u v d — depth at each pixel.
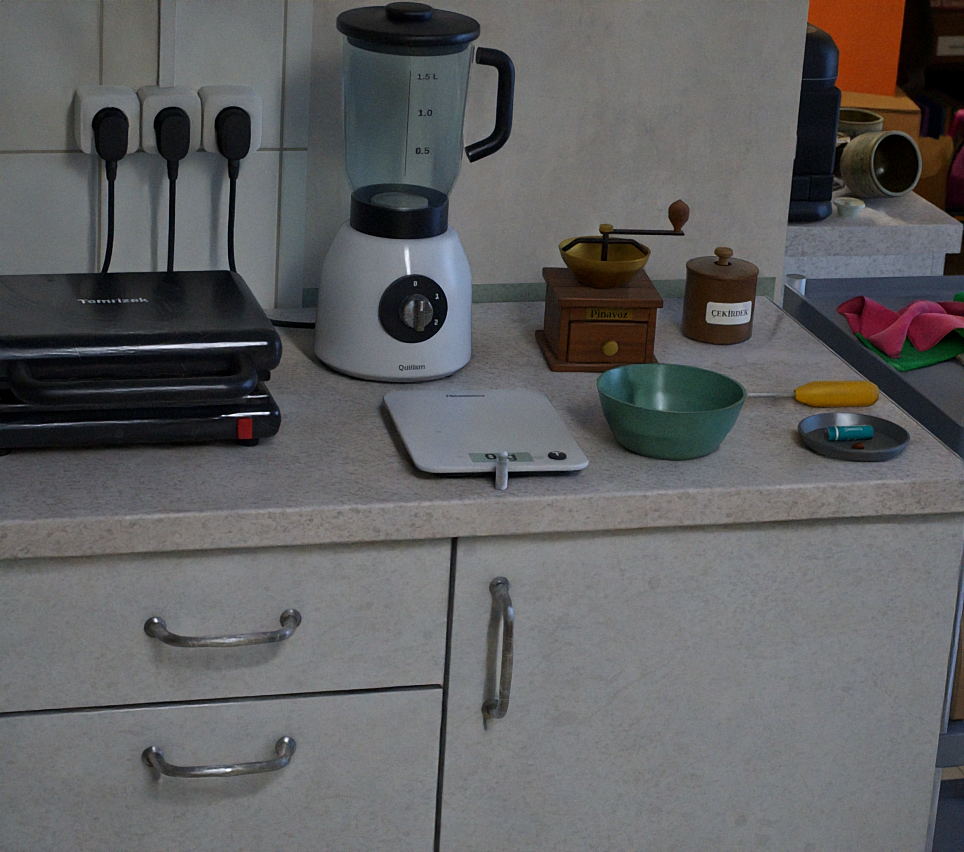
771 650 2.743
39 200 2.984
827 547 2.719
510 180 3.124
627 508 2.621
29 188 2.977
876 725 2.808
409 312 2.818
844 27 5.588
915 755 2.834
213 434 2.638
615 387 2.770
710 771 2.773
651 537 2.662
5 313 2.627
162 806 2.619
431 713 2.663
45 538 2.471
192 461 2.624
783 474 2.687
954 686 3.058
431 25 2.785
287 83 3.014
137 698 2.573
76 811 2.596
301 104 3.027
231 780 2.629
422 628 2.628
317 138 3.045
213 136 2.964
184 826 2.632
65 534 2.475
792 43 3.160
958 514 2.747
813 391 2.871
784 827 2.821
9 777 2.565
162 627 2.537
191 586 2.548
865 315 3.222
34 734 2.557
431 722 2.666
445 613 2.630
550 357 2.954
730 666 2.736
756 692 2.755
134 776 2.600
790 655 2.751
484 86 3.077
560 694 2.695
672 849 2.793
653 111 3.142
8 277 2.735
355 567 2.587
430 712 2.662
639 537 2.658
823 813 2.828
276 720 2.620
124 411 2.612
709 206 3.202
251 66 2.997
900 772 2.836
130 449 2.644
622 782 2.749
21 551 2.469
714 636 2.719
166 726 2.591
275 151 3.037
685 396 2.793
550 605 2.657
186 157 3.012
